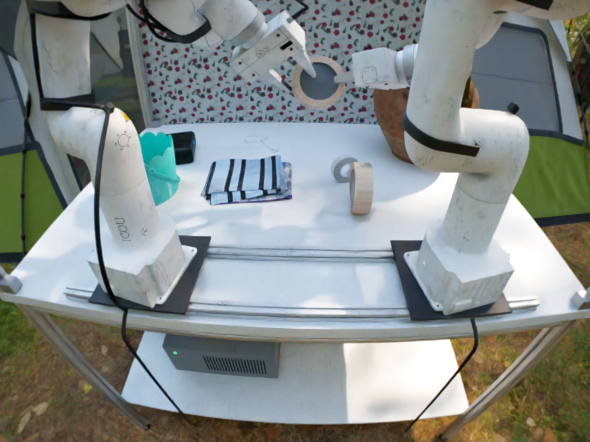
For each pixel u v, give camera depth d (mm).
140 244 442
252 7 487
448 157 328
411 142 345
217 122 1149
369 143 998
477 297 430
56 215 1618
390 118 797
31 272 521
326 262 572
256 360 912
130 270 411
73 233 626
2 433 910
